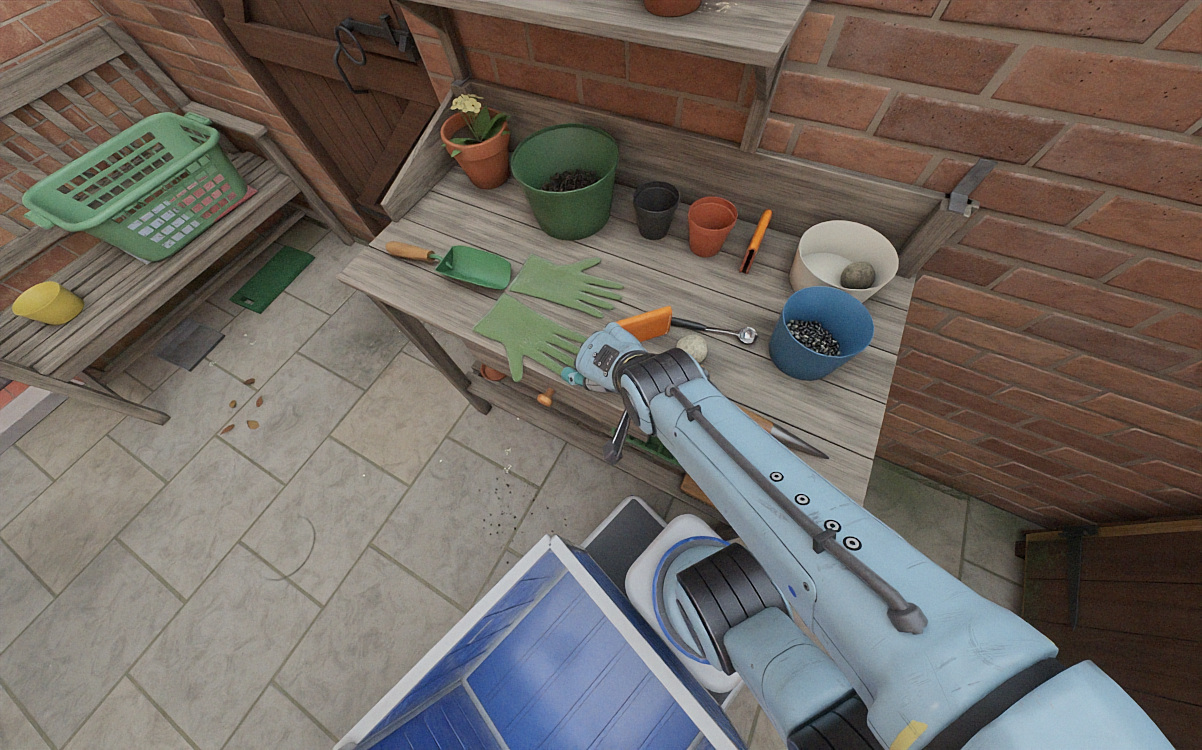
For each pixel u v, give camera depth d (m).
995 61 0.509
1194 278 0.591
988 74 0.521
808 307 0.673
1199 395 0.725
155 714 1.211
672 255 0.814
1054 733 0.123
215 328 1.902
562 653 1.047
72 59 1.403
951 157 0.613
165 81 1.594
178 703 1.220
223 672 1.250
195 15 1.229
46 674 1.280
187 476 1.563
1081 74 0.484
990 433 1.059
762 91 0.602
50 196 1.417
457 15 0.809
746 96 0.678
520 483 1.465
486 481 1.476
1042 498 1.177
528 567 0.714
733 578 0.497
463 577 1.332
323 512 1.462
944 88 0.553
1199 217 0.536
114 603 1.365
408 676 0.651
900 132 0.615
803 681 0.353
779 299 0.746
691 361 0.376
